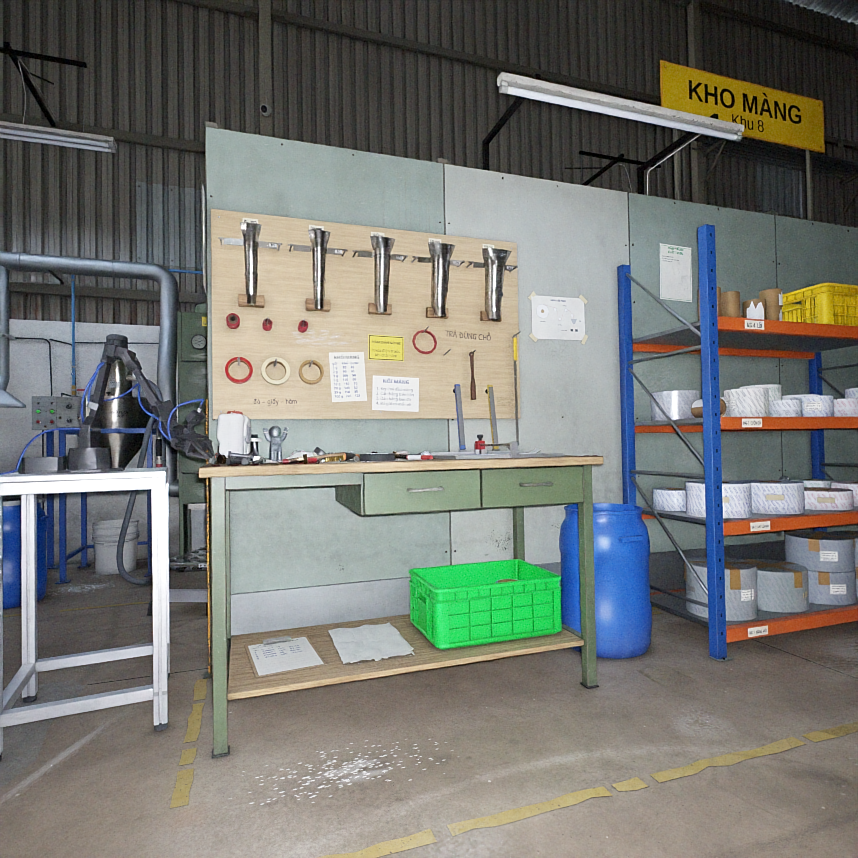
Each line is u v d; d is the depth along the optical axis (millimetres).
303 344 2322
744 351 3070
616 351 2846
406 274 2474
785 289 3235
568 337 2754
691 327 2413
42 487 1675
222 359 2218
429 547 2497
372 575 2410
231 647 2050
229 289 2233
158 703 1787
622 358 2825
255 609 2252
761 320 2397
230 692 1672
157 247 4798
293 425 2318
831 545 2609
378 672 1811
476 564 2393
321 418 2338
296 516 2313
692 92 3073
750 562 2531
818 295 2670
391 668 1831
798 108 3332
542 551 2680
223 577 1648
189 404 4120
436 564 2506
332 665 1865
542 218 2725
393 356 2445
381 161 2468
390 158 2482
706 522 2324
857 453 3394
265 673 1797
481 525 2581
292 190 2340
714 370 2306
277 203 2319
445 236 2539
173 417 1981
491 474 1927
